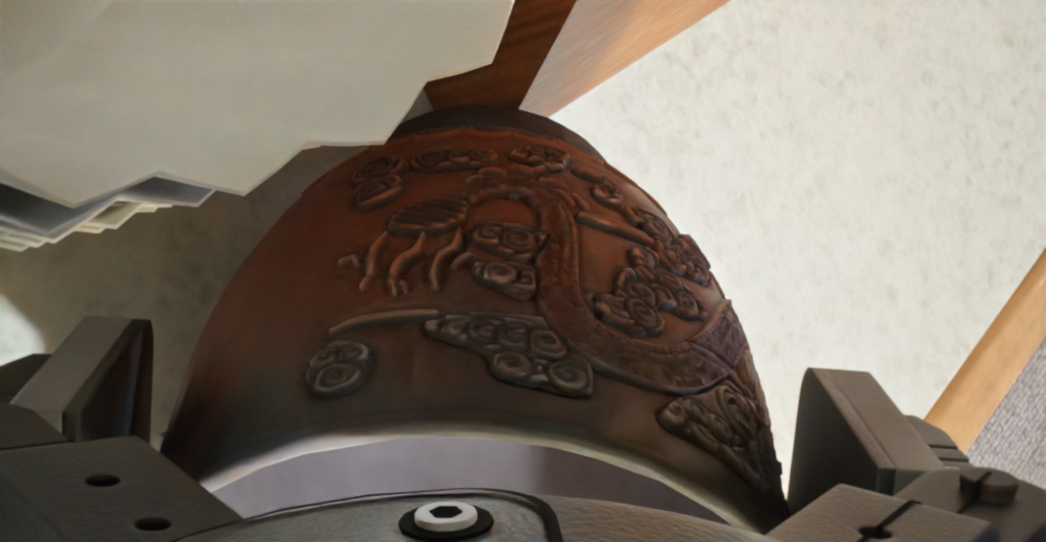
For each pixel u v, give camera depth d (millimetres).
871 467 164
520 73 238
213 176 133
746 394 193
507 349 172
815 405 190
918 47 328
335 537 66
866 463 166
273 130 139
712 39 295
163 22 177
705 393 182
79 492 122
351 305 180
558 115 272
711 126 292
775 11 305
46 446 131
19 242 152
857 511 132
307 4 164
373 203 193
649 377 177
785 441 296
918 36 328
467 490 242
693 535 68
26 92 169
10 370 182
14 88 173
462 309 177
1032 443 1809
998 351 334
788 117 304
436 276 181
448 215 188
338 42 158
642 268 189
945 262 327
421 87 140
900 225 320
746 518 174
